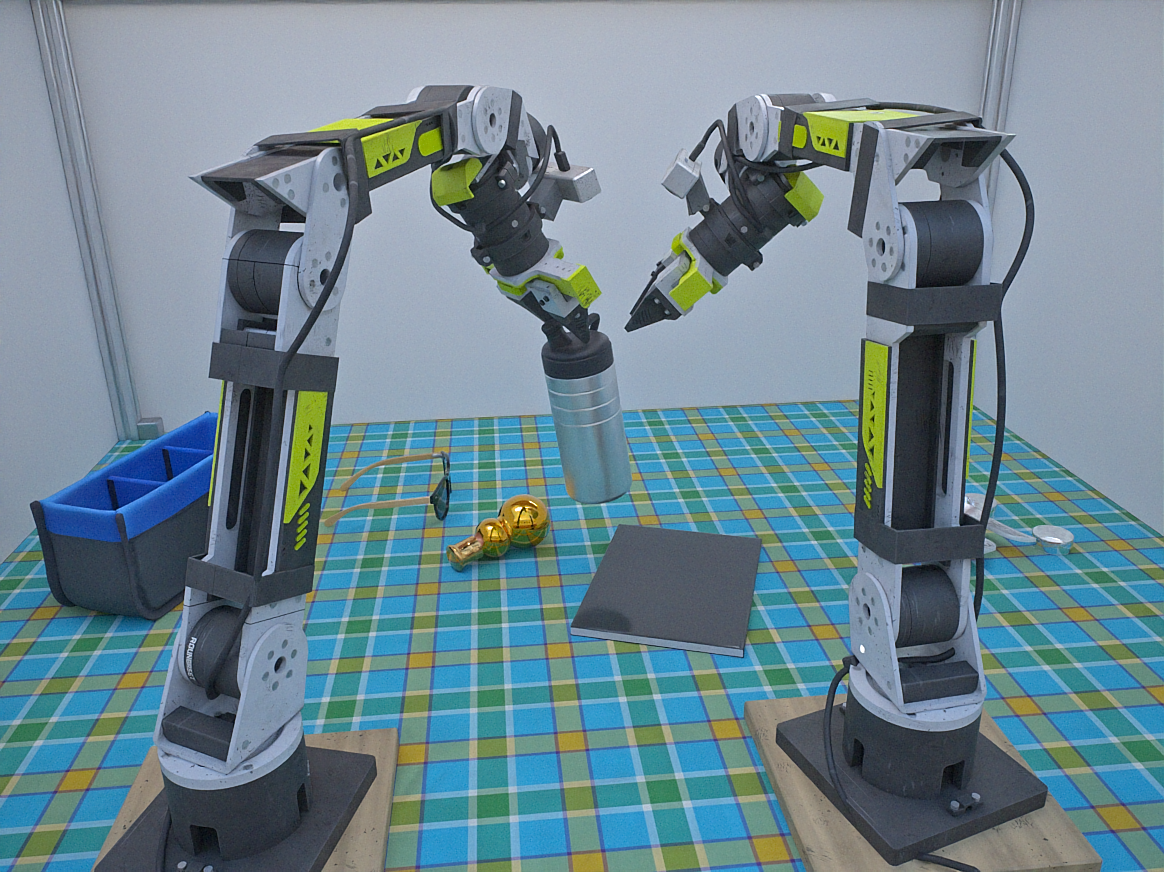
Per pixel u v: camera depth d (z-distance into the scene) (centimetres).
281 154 64.2
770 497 122.6
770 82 137.9
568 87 135.4
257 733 62.8
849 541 111.1
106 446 139.5
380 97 133.3
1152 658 88.8
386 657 90.6
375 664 89.6
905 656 71.7
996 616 95.8
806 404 155.3
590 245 143.7
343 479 129.7
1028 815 68.3
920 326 61.7
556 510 119.9
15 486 112.8
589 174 86.4
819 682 86.1
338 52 130.8
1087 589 100.4
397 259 141.5
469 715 82.4
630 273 145.8
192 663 63.4
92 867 65.2
